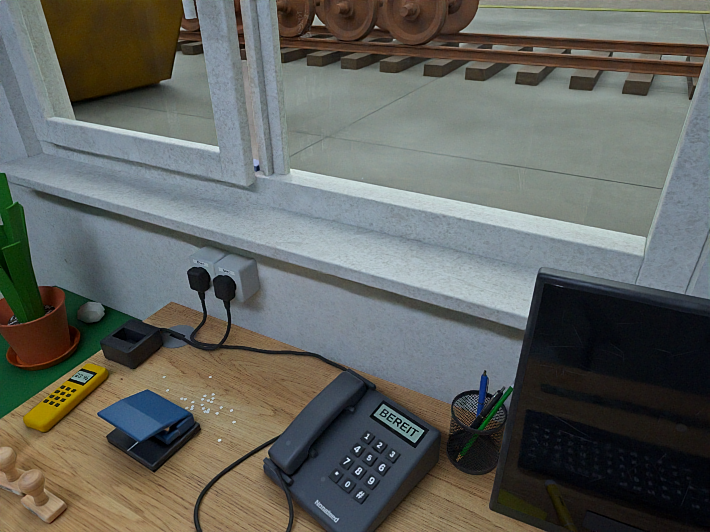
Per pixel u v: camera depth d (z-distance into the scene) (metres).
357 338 0.989
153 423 0.792
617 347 0.465
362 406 0.813
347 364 1.039
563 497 0.565
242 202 1.007
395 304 0.900
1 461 0.735
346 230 0.898
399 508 0.737
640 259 0.697
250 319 1.127
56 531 0.716
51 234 1.383
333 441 0.781
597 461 0.526
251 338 1.069
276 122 0.918
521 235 0.765
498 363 0.851
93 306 1.329
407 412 0.791
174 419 0.810
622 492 0.529
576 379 0.497
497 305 0.701
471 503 0.742
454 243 0.828
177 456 0.820
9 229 1.122
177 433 0.823
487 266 0.788
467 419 0.831
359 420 0.797
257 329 1.132
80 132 1.122
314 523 0.720
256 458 0.814
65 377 0.979
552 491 0.568
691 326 0.430
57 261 1.439
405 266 0.792
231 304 1.135
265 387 0.947
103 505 0.749
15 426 0.878
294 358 1.014
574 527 0.576
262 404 0.912
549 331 0.487
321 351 1.060
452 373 0.911
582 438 0.522
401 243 0.854
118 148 1.084
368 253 0.828
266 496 0.757
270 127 0.930
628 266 0.709
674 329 0.437
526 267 0.783
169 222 0.958
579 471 0.541
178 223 0.946
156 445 0.819
